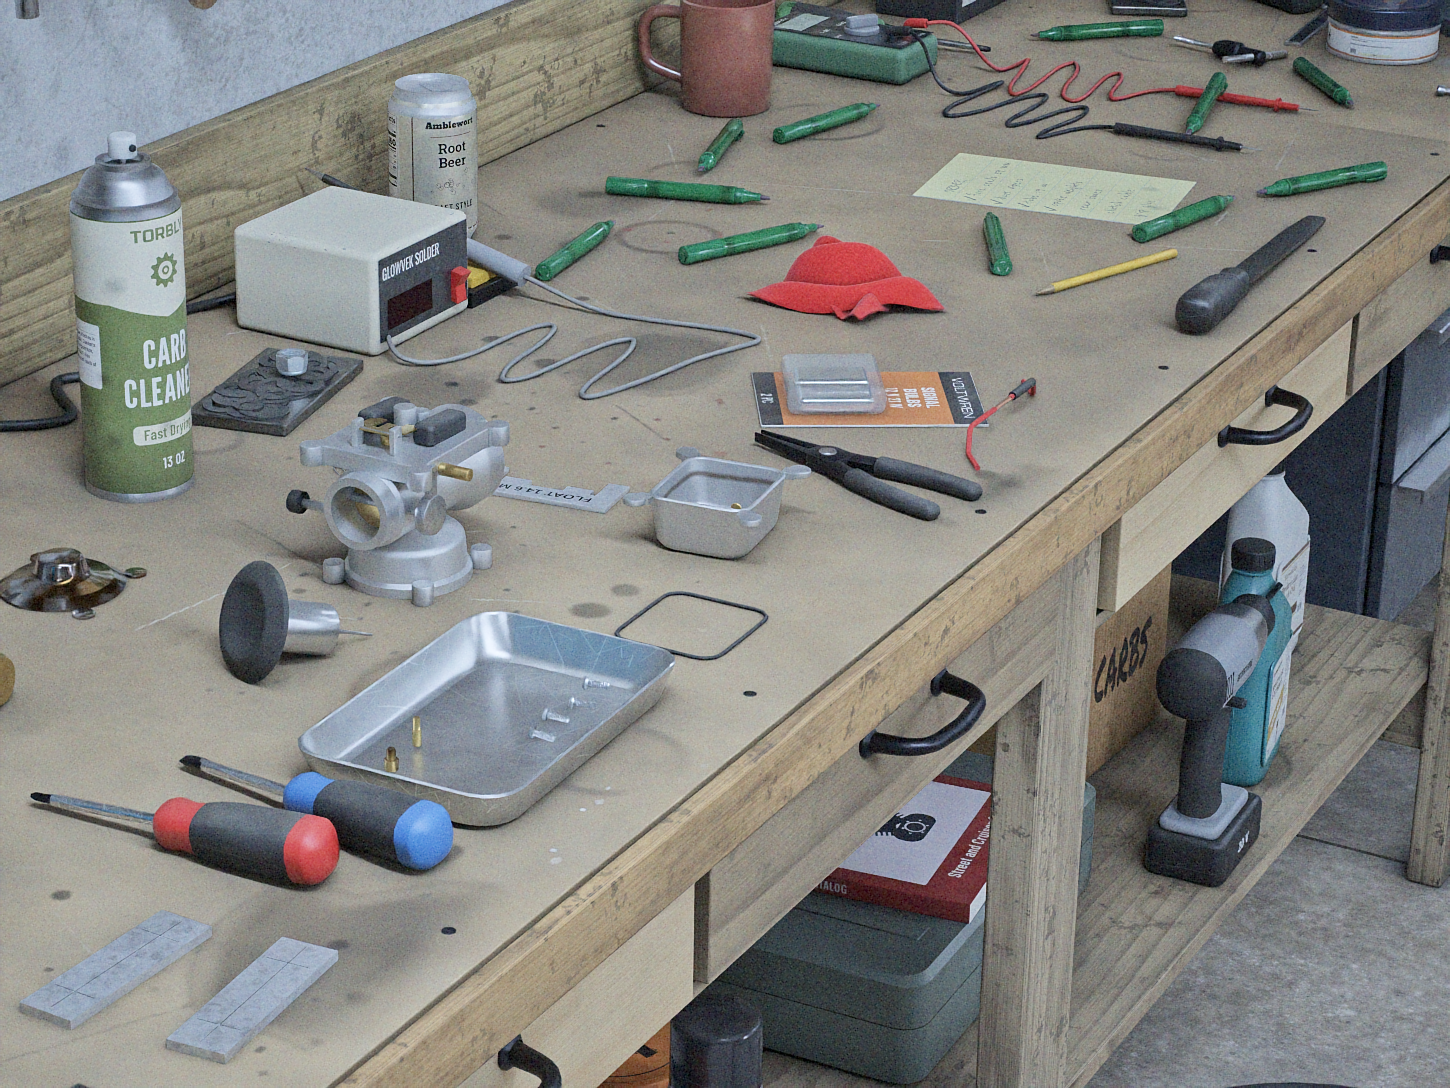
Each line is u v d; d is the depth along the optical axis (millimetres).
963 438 2200
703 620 1931
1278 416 2650
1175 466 2265
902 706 2092
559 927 1610
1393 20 3054
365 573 1957
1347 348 2778
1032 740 2360
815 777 1841
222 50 2424
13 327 2249
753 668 1874
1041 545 2073
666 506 2005
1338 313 2522
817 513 2080
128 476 2068
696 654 1889
